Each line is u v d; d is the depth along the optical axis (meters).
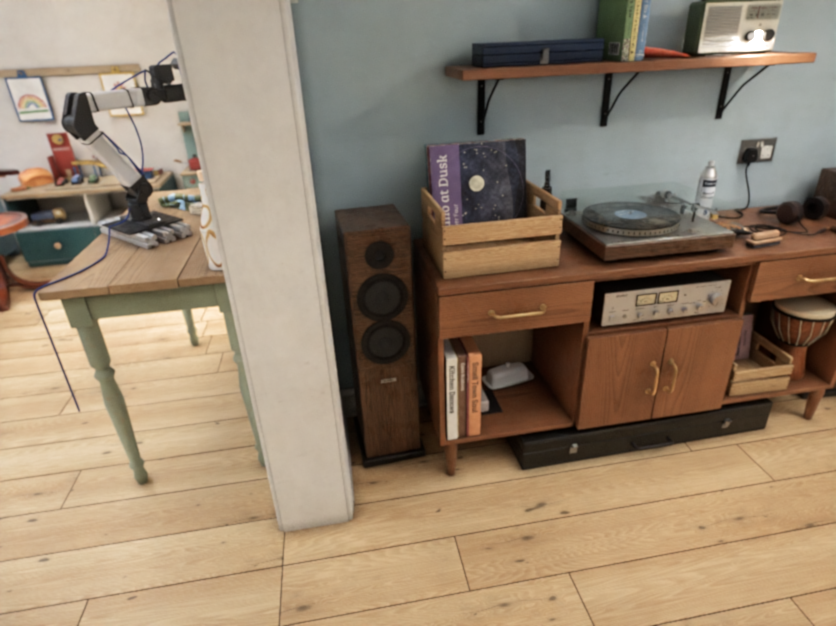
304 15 1.595
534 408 1.967
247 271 1.324
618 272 1.623
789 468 1.890
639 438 1.965
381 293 1.680
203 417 2.262
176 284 1.578
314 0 1.583
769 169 2.090
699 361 1.836
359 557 1.629
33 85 3.753
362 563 1.610
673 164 2.011
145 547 1.688
